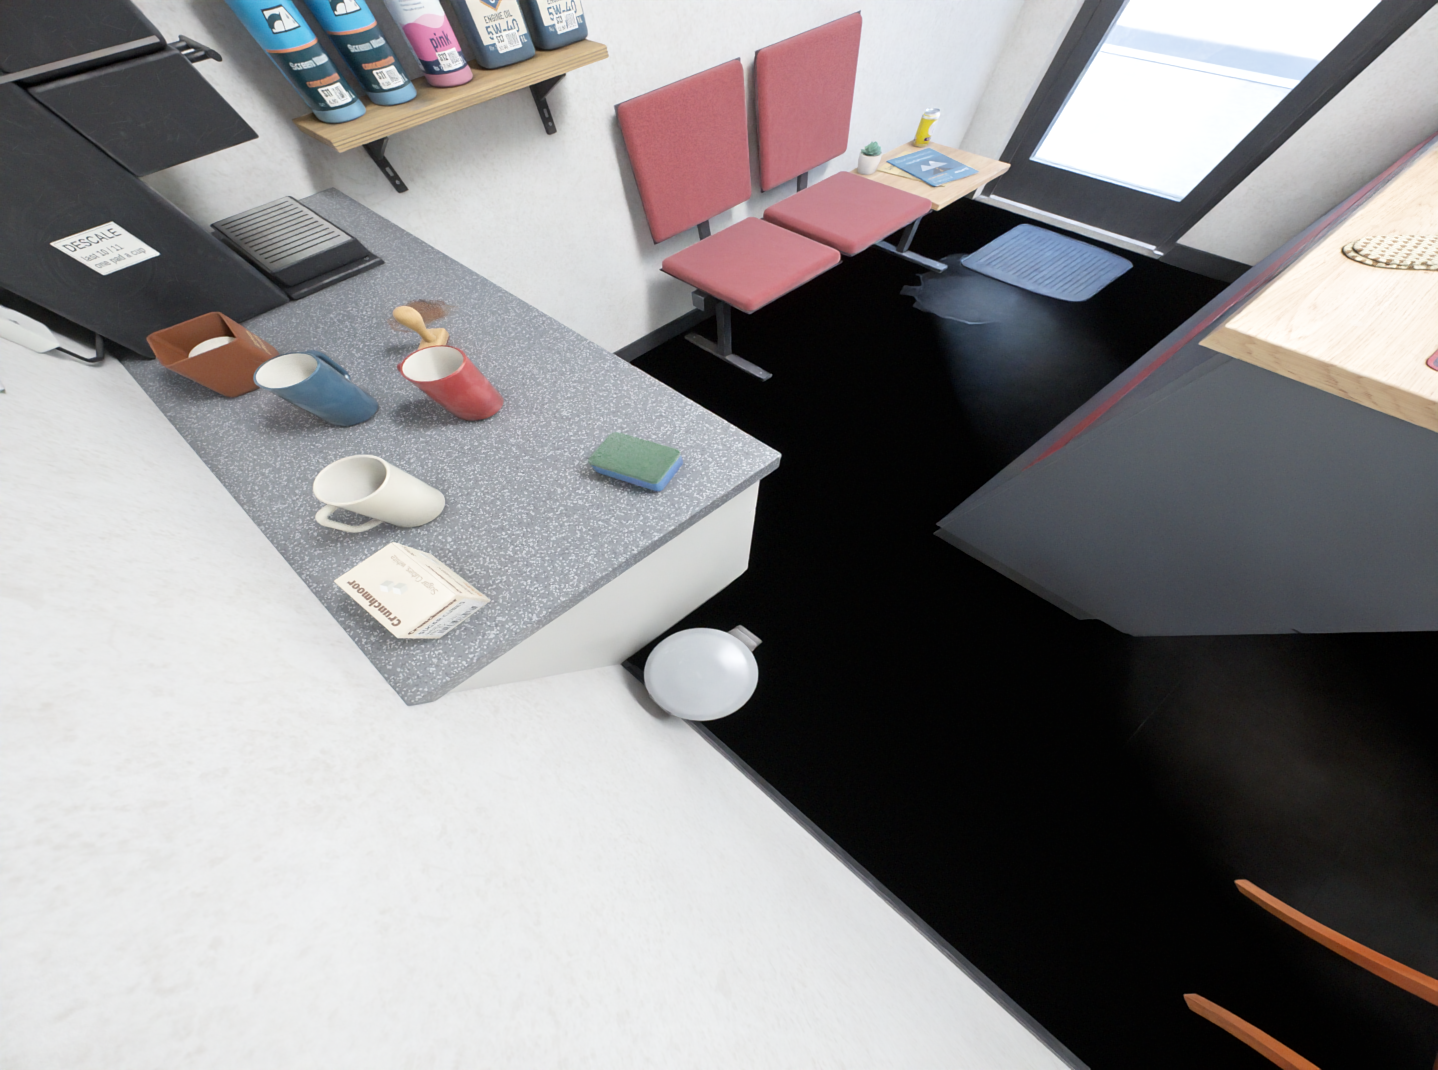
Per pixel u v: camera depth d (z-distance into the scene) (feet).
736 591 4.390
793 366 5.706
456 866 0.972
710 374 5.711
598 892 1.206
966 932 3.172
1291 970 3.008
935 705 3.846
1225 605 2.787
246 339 1.826
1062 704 3.803
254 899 0.678
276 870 0.731
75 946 0.523
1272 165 5.020
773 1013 1.268
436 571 1.380
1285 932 3.095
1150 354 4.430
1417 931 3.066
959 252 6.577
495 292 2.195
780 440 5.190
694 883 1.582
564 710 2.133
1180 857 3.305
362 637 1.436
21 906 0.521
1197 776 3.526
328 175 2.758
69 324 2.082
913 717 3.811
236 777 0.816
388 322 2.128
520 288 4.141
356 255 2.282
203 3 2.055
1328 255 1.804
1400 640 3.906
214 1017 0.549
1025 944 3.129
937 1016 2.020
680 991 1.101
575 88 3.188
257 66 2.282
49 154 1.495
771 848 2.442
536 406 1.846
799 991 1.449
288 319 2.176
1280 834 3.338
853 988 1.712
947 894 3.272
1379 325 1.623
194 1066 0.507
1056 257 6.392
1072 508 2.953
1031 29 5.342
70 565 0.963
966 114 6.214
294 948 0.660
